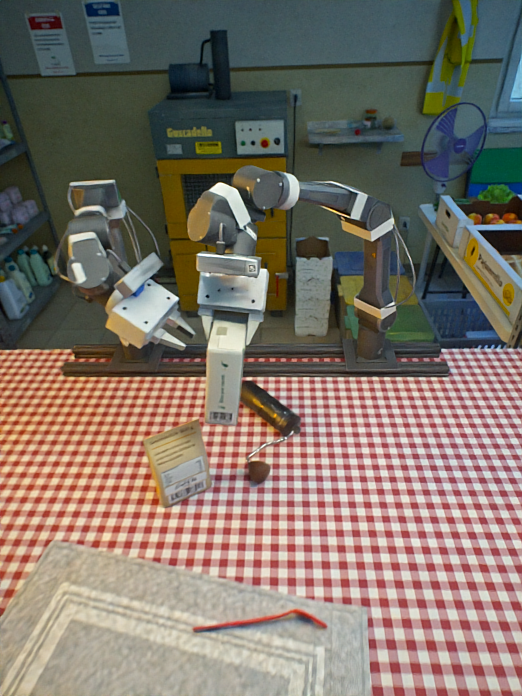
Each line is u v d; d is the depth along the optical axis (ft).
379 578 2.408
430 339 6.689
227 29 8.268
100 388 3.704
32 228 9.589
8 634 2.234
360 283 8.058
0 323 8.469
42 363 3.995
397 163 9.589
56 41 8.462
